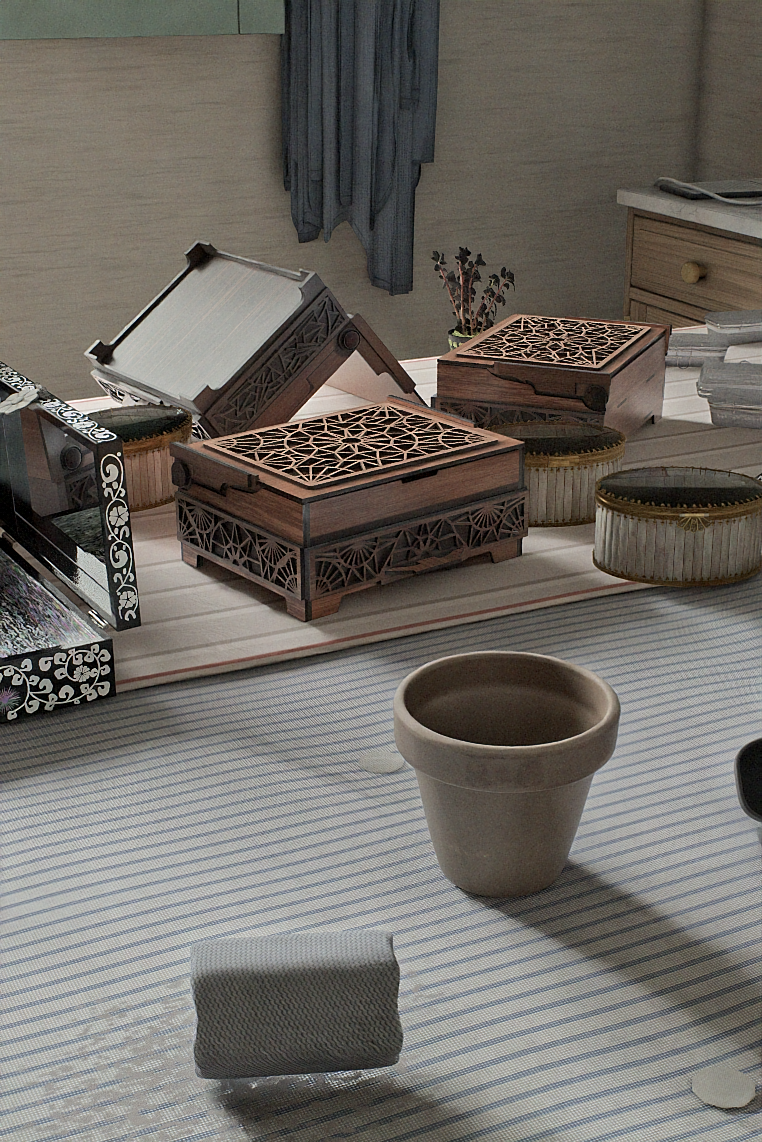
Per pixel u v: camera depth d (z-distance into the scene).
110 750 0.985
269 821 0.906
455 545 1.222
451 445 1.233
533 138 2.837
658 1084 0.703
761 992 0.760
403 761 0.979
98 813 0.912
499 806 0.792
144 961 0.781
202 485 1.225
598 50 2.838
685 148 2.983
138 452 1.367
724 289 2.384
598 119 2.882
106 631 1.142
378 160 2.613
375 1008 0.675
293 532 1.140
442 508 1.209
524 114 2.814
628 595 1.215
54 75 2.442
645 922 0.810
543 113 2.830
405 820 0.908
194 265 1.634
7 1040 0.725
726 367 1.716
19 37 2.310
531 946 0.792
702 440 1.574
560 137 2.860
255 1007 0.670
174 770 0.959
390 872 0.857
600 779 0.950
